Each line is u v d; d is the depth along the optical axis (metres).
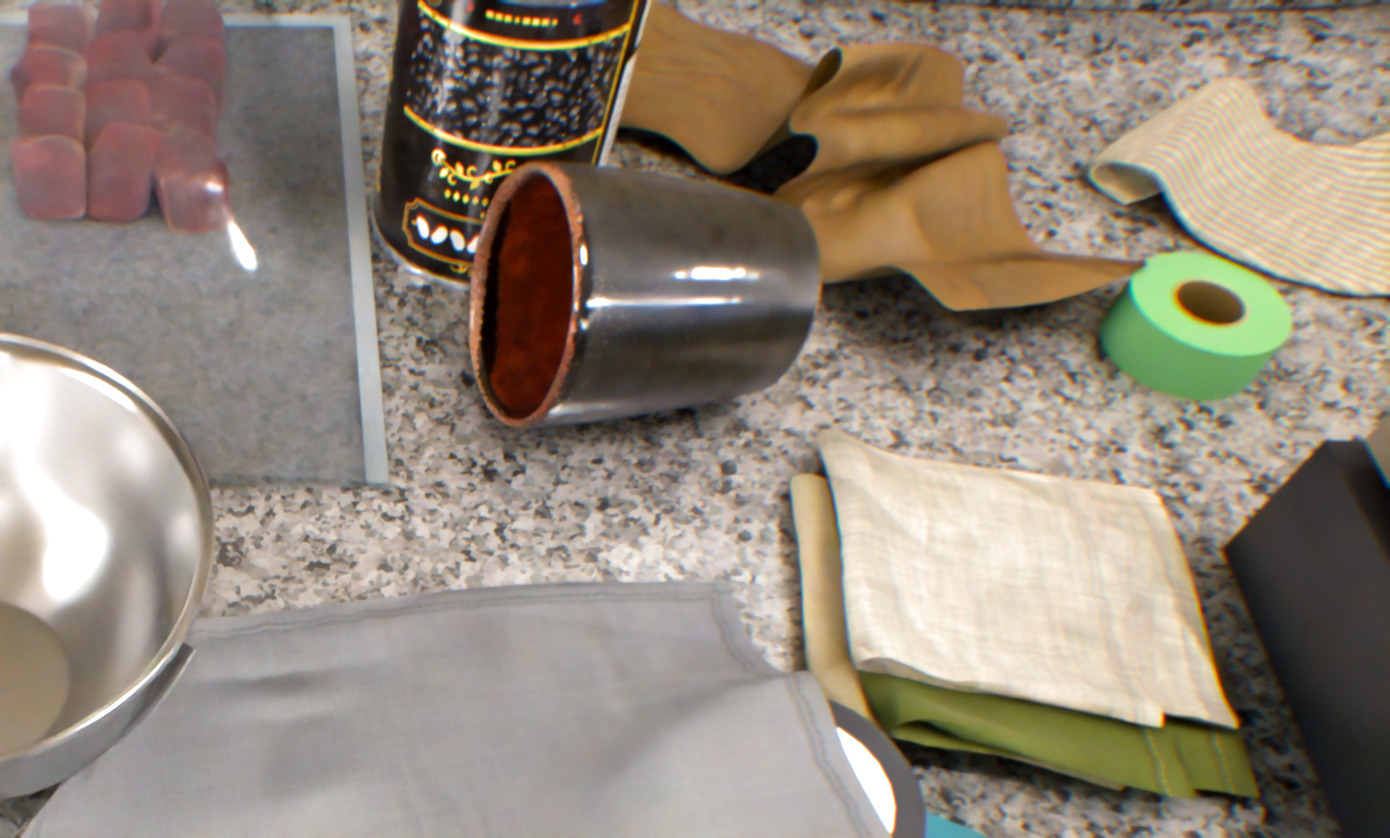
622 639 0.454
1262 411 0.514
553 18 0.453
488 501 0.487
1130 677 0.432
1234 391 0.515
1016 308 0.542
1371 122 0.605
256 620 0.457
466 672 0.447
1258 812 0.423
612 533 0.480
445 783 0.424
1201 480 0.495
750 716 0.383
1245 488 0.493
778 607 0.463
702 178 0.582
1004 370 0.523
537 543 0.477
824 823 0.369
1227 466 0.499
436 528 0.481
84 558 0.451
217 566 0.471
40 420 0.435
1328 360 0.528
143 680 0.354
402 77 0.500
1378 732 0.395
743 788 0.373
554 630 0.456
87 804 0.419
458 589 0.465
